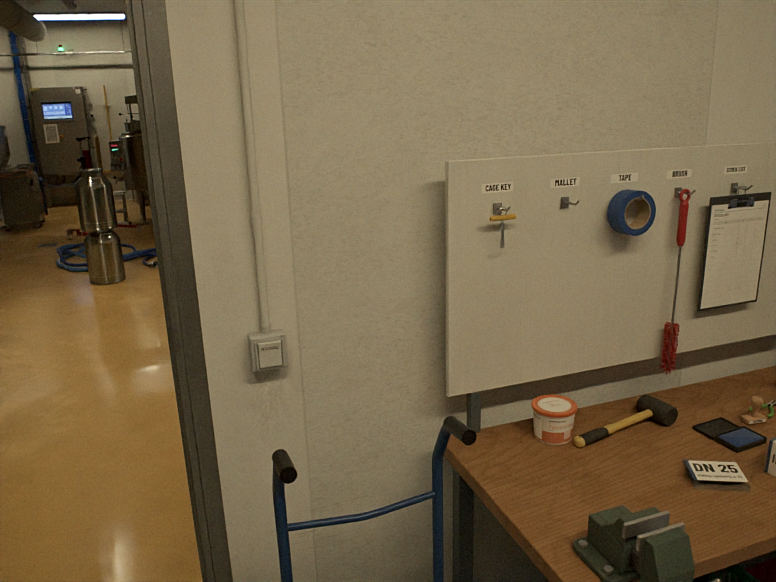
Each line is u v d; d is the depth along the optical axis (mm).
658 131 1793
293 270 1555
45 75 11354
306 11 1408
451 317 1638
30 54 10922
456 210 1564
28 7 9623
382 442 1763
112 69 11683
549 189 1634
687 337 1924
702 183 1791
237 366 1570
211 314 1516
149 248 8220
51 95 11114
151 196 1444
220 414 1588
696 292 1889
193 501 1672
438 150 1594
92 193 6359
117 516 2924
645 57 1717
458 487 1730
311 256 1559
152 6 1305
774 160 1857
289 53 1420
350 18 1443
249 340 1523
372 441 1752
